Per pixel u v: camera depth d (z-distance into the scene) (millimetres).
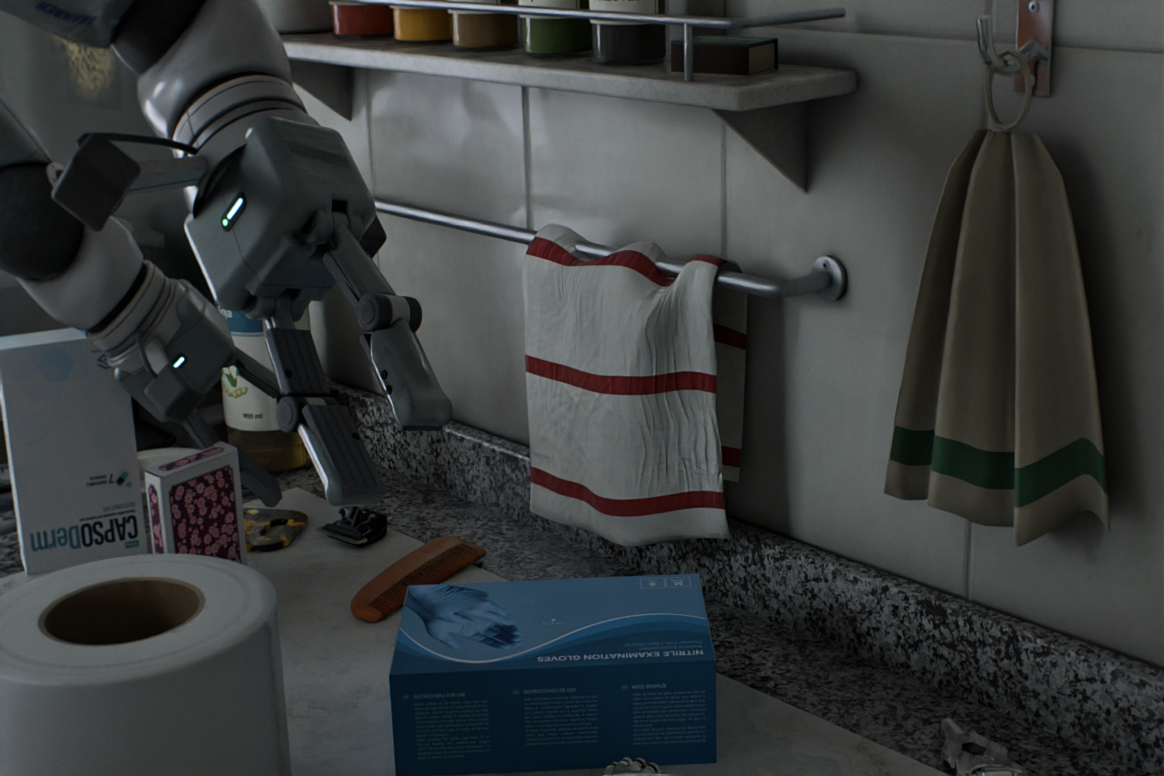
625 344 1049
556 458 1142
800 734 944
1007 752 910
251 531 1239
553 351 1126
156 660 789
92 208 676
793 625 1079
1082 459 896
